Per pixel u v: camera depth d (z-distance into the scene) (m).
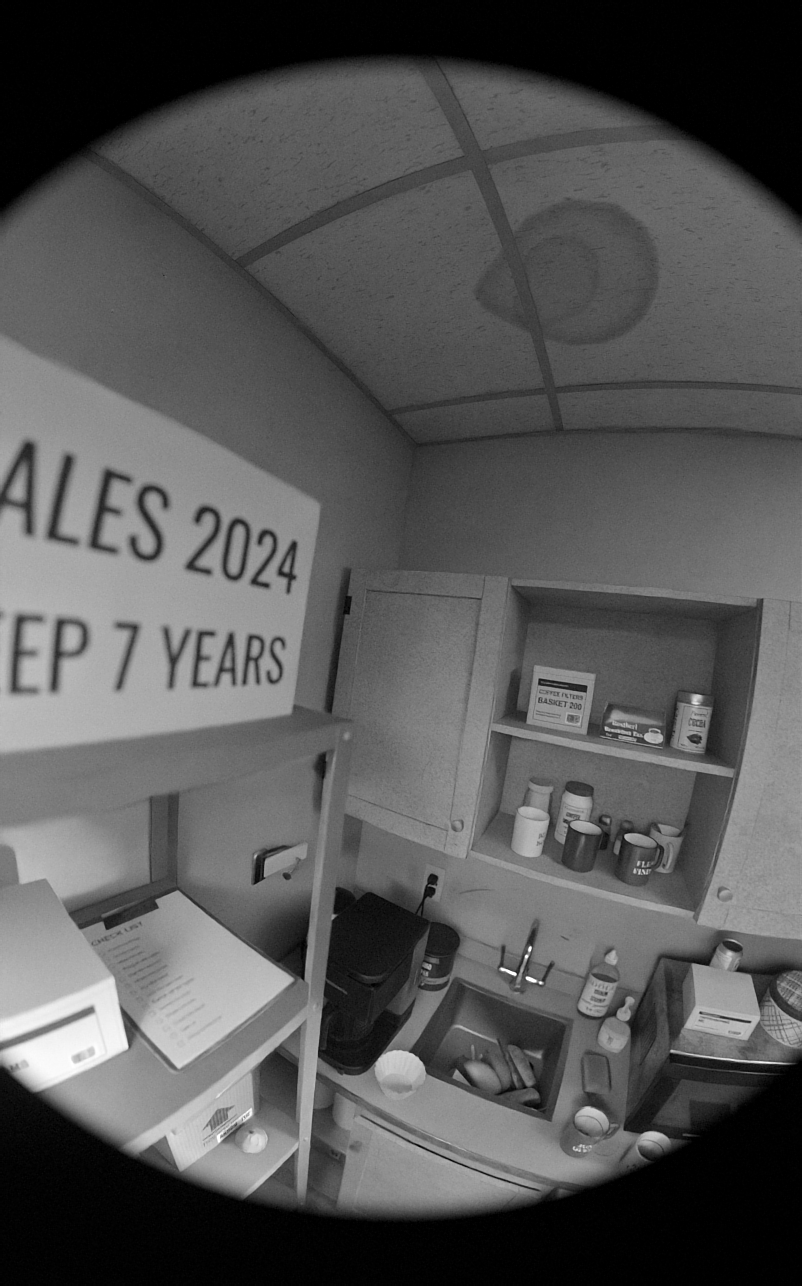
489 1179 0.453
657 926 0.871
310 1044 0.453
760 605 0.609
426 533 1.297
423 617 0.936
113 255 0.421
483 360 0.847
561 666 1.049
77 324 0.417
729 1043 0.469
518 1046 0.860
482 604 0.862
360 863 1.330
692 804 0.838
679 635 0.910
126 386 0.511
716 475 0.890
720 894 0.565
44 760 0.206
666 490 0.955
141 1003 0.372
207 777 0.294
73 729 0.241
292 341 0.788
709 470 0.899
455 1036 0.908
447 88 0.260
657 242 0.433
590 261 0.514
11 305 0.328
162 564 0.293
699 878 0.656
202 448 0.308
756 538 0.838
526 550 1.135
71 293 0.392
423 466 1.320
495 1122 0.538
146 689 0.293
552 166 0.357
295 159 0.387
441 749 0.891
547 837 0.950
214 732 0.340
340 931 0.773
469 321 0.727
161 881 0.641
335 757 0.445
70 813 0.200
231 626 0.366
